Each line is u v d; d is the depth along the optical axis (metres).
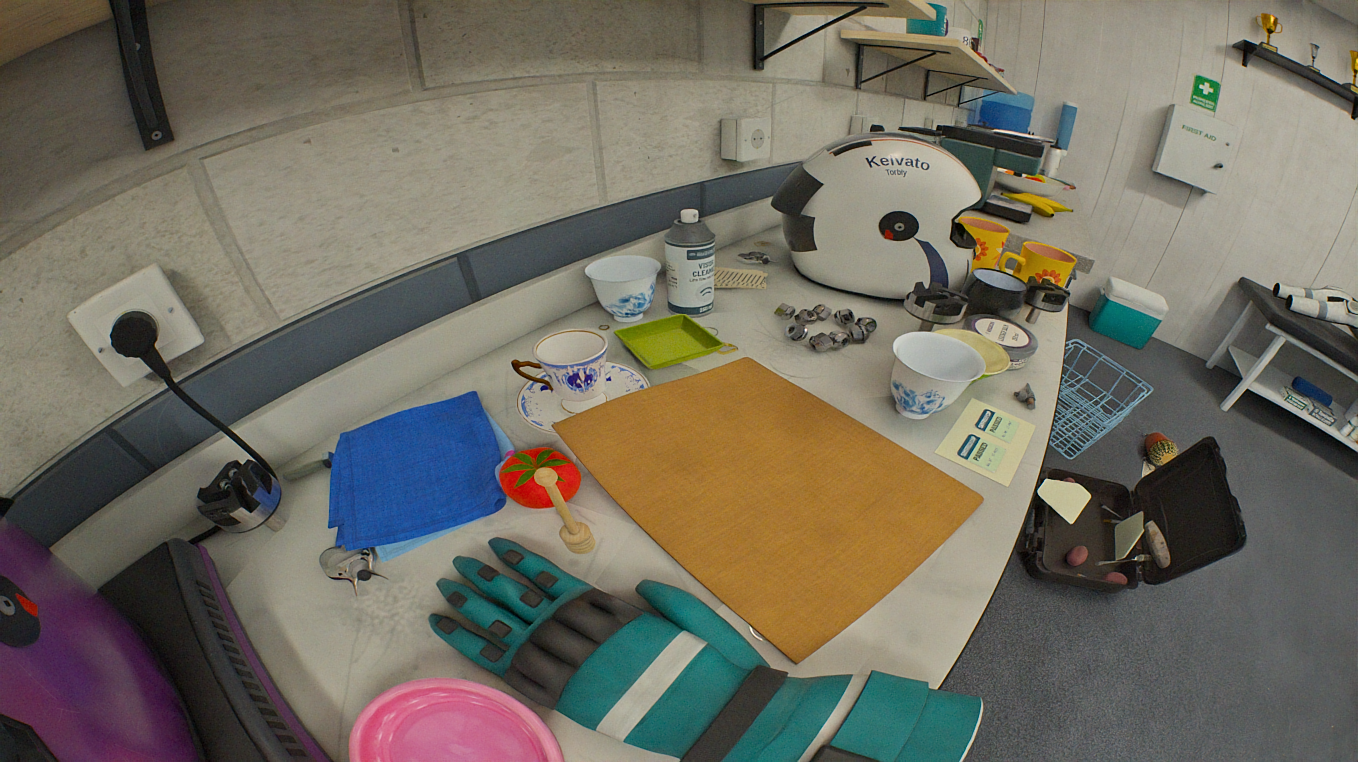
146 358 0.212
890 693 0.175
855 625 0.254
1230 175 1.148
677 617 0.246
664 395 0.422
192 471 0.296
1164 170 1.348
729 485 0.355
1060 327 0.551
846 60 0.770
